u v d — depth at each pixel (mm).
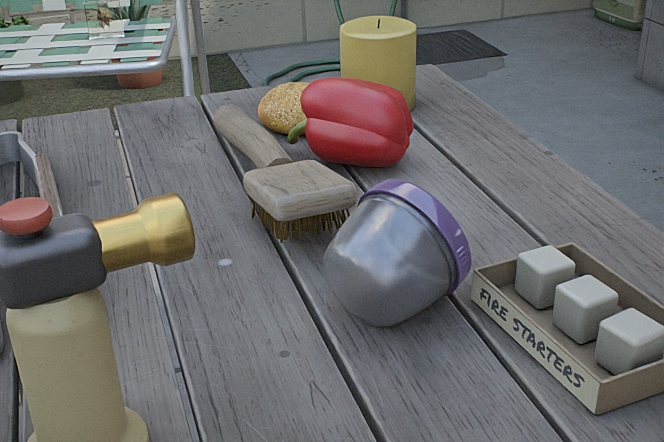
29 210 343
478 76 2739
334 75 2789
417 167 703
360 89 667
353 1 3096
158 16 2910
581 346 480
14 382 479
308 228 576
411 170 698
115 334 510
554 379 462
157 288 1694
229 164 717
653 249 575
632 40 3025
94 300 368
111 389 386
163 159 729
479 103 823
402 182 495
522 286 517
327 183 562
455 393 453
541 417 435
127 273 570
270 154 632
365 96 663
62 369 363
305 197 552
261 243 598
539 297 505
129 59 1680
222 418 441
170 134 778
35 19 2793
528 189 659
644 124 2352
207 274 564
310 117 682
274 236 616
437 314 517
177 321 518
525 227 617
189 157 731
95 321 365
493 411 440
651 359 447
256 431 431
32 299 350
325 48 3049
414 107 816
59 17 2813
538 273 498
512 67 2806
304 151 737
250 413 443
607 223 609
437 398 450
